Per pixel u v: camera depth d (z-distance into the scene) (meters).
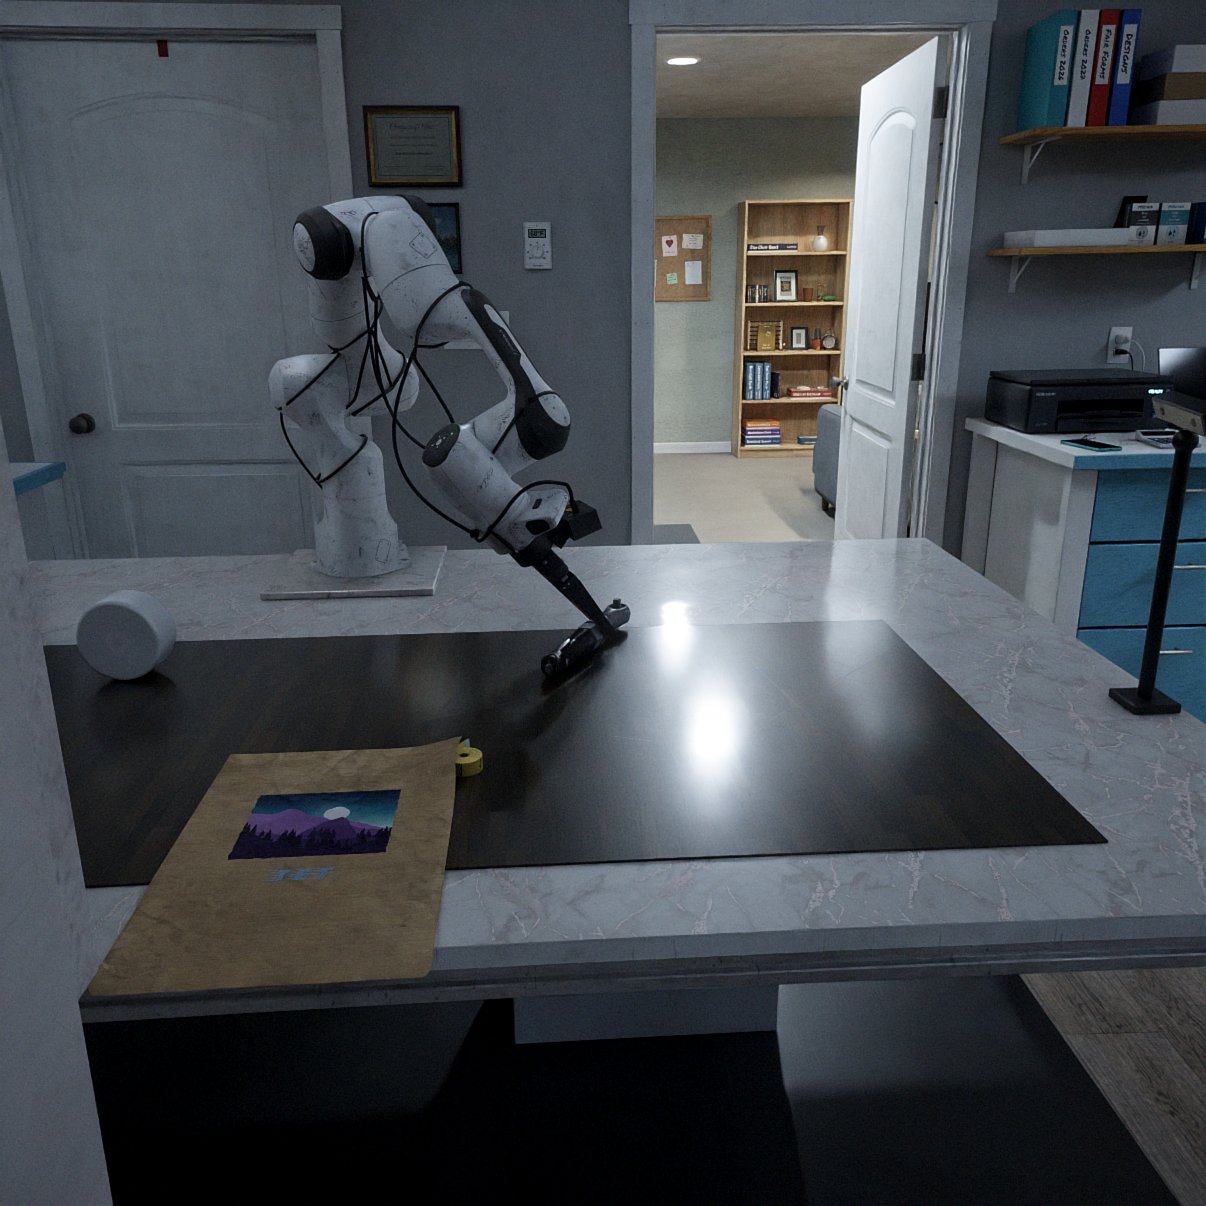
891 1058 1.586
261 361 3.365
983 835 1.024
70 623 1.685
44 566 2.016
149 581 1.910
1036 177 3.234
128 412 3.394
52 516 3.388
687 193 7.634
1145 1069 1.881
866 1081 1.542
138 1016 0.880
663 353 7.963
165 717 1.317
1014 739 1.236
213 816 1.073
